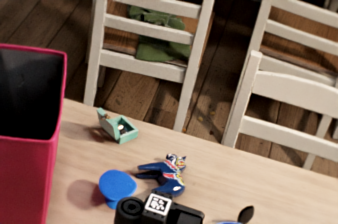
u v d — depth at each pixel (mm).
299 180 1724
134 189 1543
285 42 2729
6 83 1517
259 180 1700
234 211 1610
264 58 2664
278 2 2476
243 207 1625
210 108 3085
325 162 2950
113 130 1661
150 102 3048
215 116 3050
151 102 3060
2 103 1552
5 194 1356
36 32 3282
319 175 1750
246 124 1931
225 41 3496
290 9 2476
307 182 1724
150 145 1726
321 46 2534
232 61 3378
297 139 1920
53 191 1561
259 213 1619
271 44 2701
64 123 1732
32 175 1325
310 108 1865
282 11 2901
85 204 1549
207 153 1740
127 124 1744
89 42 3092
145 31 2410
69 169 1620
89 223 1511
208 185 1658
